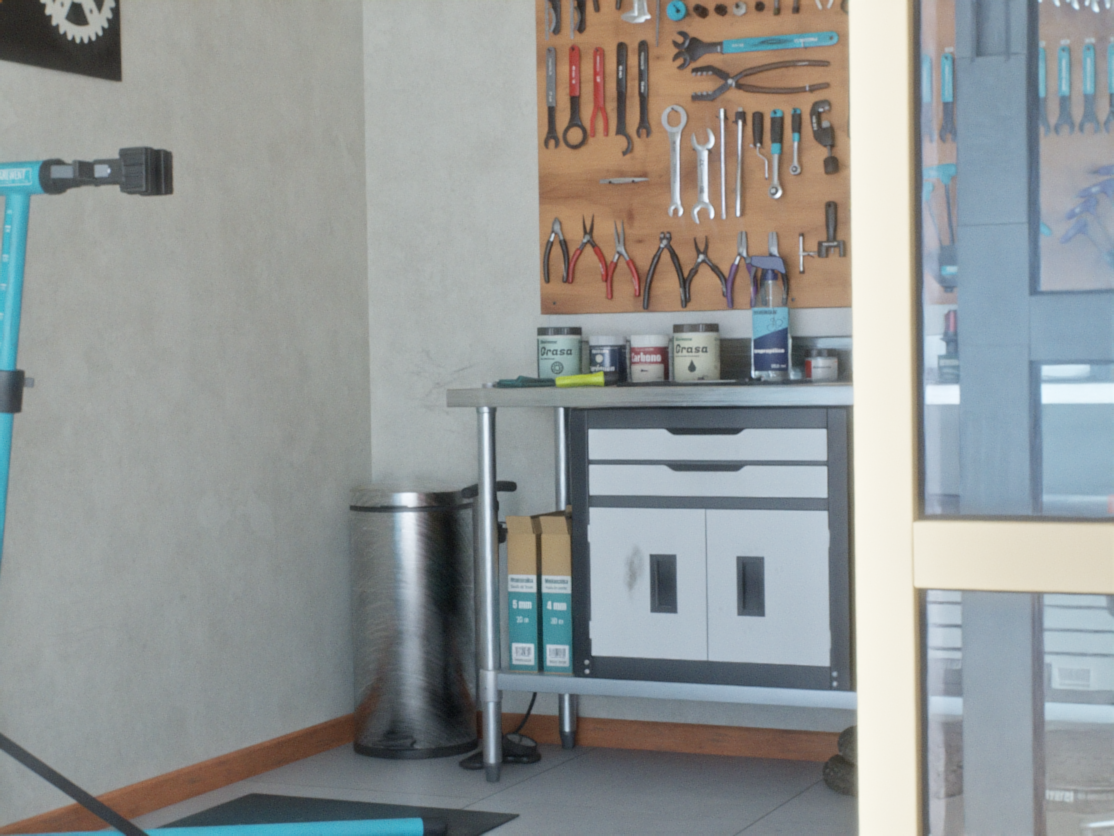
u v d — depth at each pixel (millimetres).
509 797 4522
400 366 5282
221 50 4710
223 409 4713
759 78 4855
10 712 4045
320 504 5096
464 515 5028
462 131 5188
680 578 4492
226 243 4725
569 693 4600
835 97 4783
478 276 5185
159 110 4493
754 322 4734
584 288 5052
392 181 5272
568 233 5063
